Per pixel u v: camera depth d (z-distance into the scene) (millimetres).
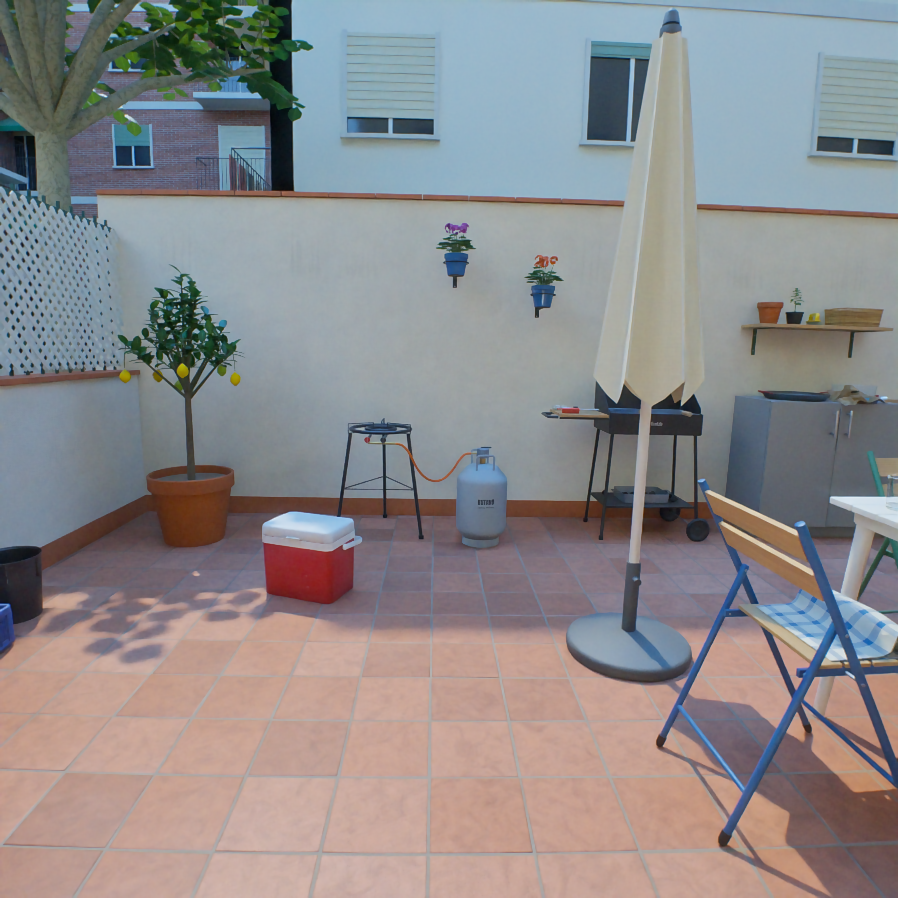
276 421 3921
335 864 1270
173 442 3928
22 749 1597
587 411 3699
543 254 3779
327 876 1239
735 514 1448
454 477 4016
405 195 3678
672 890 1217
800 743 1699
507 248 3767
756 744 1695
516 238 3758
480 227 3741
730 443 4022
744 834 1366
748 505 3762
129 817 1379
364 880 1232
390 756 1627
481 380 3908
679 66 1847
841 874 1251
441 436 3965
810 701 1913
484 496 3313
